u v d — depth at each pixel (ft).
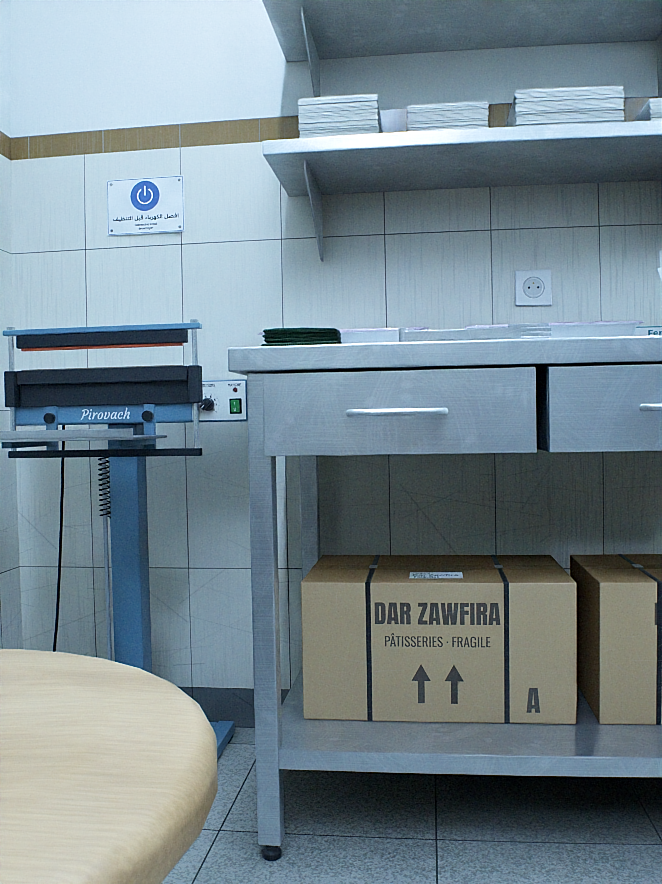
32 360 6.532
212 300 6.340
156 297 6.394
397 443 4.184
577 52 5.959
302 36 5.779
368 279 6.191
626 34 5.778
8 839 0.770
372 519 6.236
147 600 5.971
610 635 4.592
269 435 4.263
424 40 5.872
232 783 5.386
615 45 5.924
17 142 6.501
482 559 5.449
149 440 5.358
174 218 6.343
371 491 6.231
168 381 5.446
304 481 6.058
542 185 6.017
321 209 6.148
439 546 6.180
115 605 5.867
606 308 5.986
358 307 6.206
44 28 6.450
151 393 5.463
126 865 0.771
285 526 6.318
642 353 3.995
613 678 4.596
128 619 5.858
